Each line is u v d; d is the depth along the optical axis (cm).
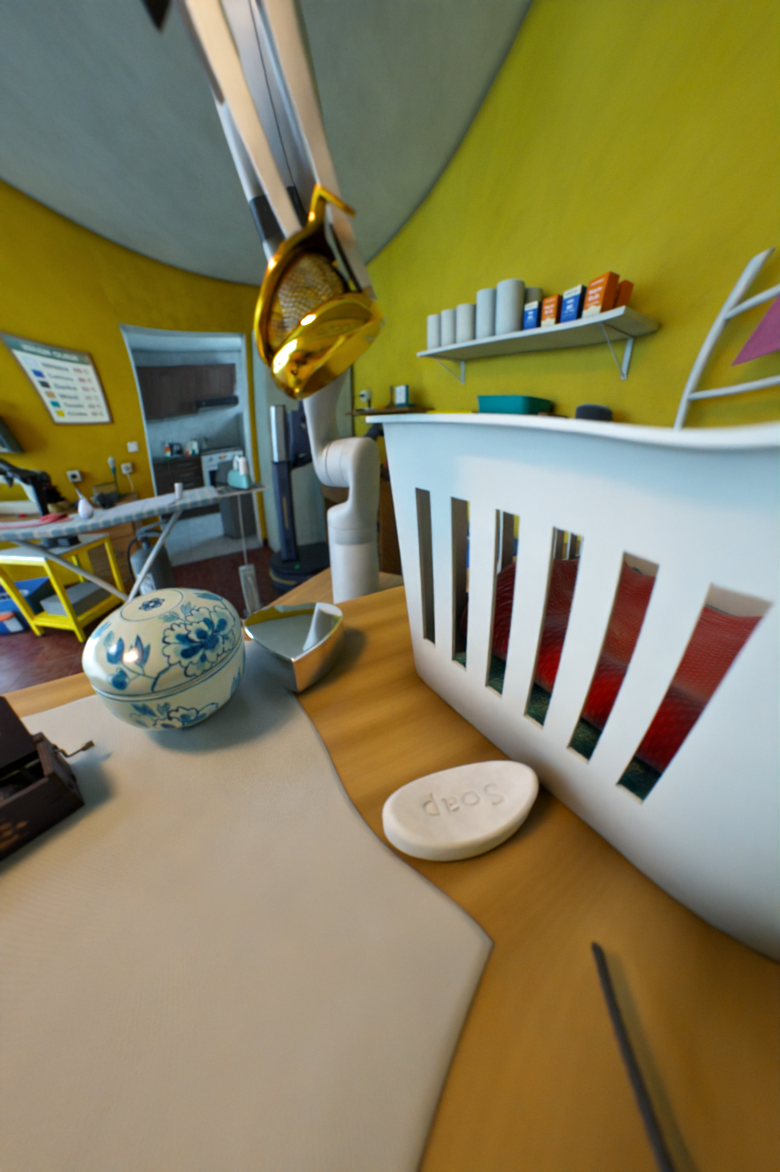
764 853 11.0
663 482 10.1
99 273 203.0
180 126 143.0
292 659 28.9
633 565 50.1
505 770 19.8
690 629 10.7
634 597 38.5
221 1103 11.2
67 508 217.6
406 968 12.9
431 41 120.1
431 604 34.3
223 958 13.3
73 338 206.0
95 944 14.1
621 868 16.1
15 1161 11.5
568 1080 11.4
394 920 14.5
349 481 59.4
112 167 162.9
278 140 32.4
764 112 83.3
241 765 23.3
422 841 16.2
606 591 13.6
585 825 18.5
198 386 418.0
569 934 13.9
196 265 214.3
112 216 185.9
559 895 15.2
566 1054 11.7
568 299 98.7
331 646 33.0
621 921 14.3
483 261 142.0
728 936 14.4
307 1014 12.0
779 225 80.9
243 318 250.0
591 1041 12.0
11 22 135.9
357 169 148.4
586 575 14.3
